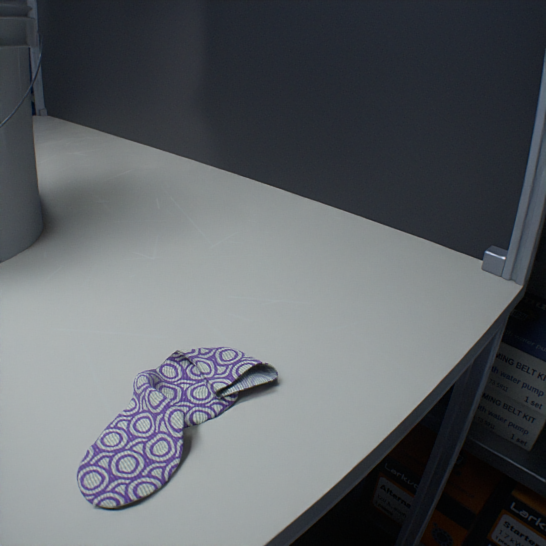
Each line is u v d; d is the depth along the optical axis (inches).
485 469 33.92
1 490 10.28
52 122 60.64
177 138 41.10
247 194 31.82
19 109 21.51
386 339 16.75
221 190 32.59
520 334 26.77
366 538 32.24
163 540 9.44
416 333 17.04
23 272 21.25
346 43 25.35
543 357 24.50
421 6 21.22
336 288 20.25
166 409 12.27
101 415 13.12
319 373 15.09
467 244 23.09
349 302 19.18
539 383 24.57
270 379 14.29
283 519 10.03
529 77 18.31
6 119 19.65
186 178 35.24
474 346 16.42
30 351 15.76
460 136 21.82
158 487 10.74
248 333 17.20
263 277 21.16
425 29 21.48
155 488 10.69
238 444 12.29
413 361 15.51
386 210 26.56
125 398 13.86
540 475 24.41
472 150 21.53
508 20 18.21
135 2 40.63
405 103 23.68
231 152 35.90
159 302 19.12
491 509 37.66
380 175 26.23
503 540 28.75
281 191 32.46
